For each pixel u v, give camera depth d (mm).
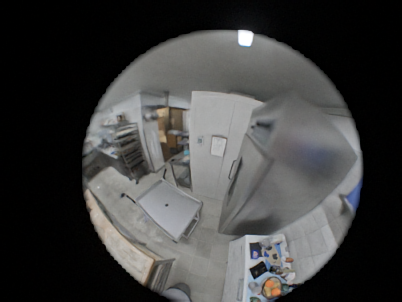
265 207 586
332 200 369
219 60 422
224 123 1015
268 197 510
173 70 548
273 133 303
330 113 375
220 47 254
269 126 335
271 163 368
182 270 675
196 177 1675
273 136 301
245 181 536
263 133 403
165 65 411
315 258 256
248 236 723
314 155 288
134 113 1171
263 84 712
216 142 1171
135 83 564
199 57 376
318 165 309
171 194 1153
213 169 1487
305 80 299
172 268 653
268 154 342
